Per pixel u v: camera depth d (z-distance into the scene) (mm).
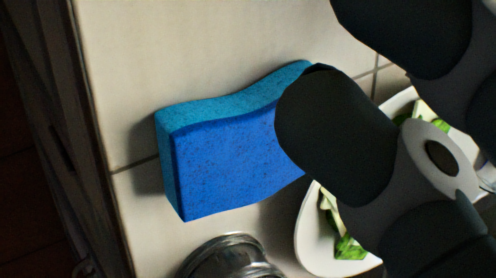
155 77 318
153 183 360
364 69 400
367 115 135
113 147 329
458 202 129
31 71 709
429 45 122
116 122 321
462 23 119
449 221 126
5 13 818
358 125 133
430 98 130
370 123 134
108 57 296
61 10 287
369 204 138
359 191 136
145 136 337
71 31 280
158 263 405
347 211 143
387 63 409
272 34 342
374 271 574
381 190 135
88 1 273
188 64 324
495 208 736
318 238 465
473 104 121
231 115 332
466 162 144
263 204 426
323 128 133
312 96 135
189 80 331
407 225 130
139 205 365
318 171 138
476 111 121
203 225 406
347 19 128
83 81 296
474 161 511
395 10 121
